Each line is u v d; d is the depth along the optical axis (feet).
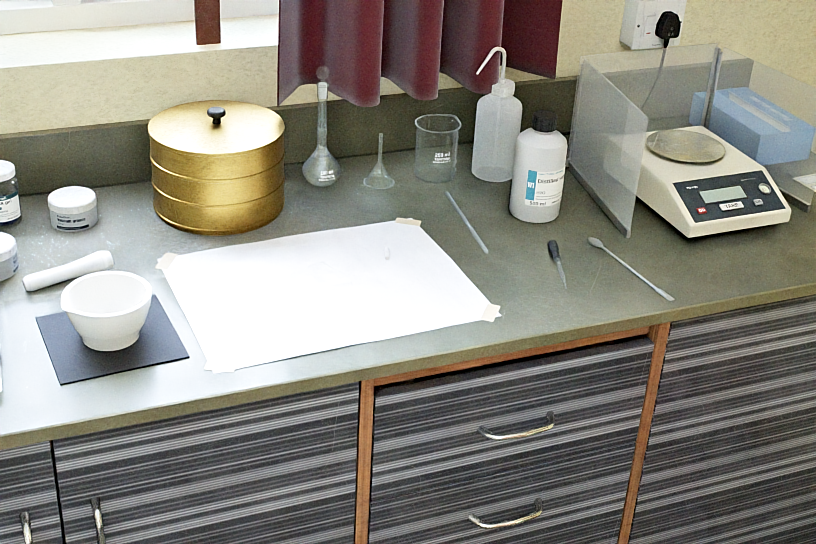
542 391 5.312
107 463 4.595
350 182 6.253
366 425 5.010
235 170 5.505
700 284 5.486
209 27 6.029
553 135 5.792
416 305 5.195
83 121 5.929
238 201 5.592
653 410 5.678
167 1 6.291
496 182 6.342
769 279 5.560
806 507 6.555
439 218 5.940
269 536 5.115
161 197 5.679
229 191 5.548
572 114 6.978
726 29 7.183
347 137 6.476
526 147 5.767
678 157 6.068
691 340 5.520
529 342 5.041
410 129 6.604
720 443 5.984
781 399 5.995
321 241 5.663
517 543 5.767
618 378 5.459
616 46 6.937
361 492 5.194
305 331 4.968
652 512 6.052
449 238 5.759
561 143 5.779
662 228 5.966
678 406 5.718
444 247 5.677
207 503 4.889
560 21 6.192
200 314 5.039
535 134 5.789
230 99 6.173
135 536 4.830
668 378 5.590
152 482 4.725
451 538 5.567
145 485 4.719
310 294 5.231
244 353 4.802
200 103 5.939
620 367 5.428
